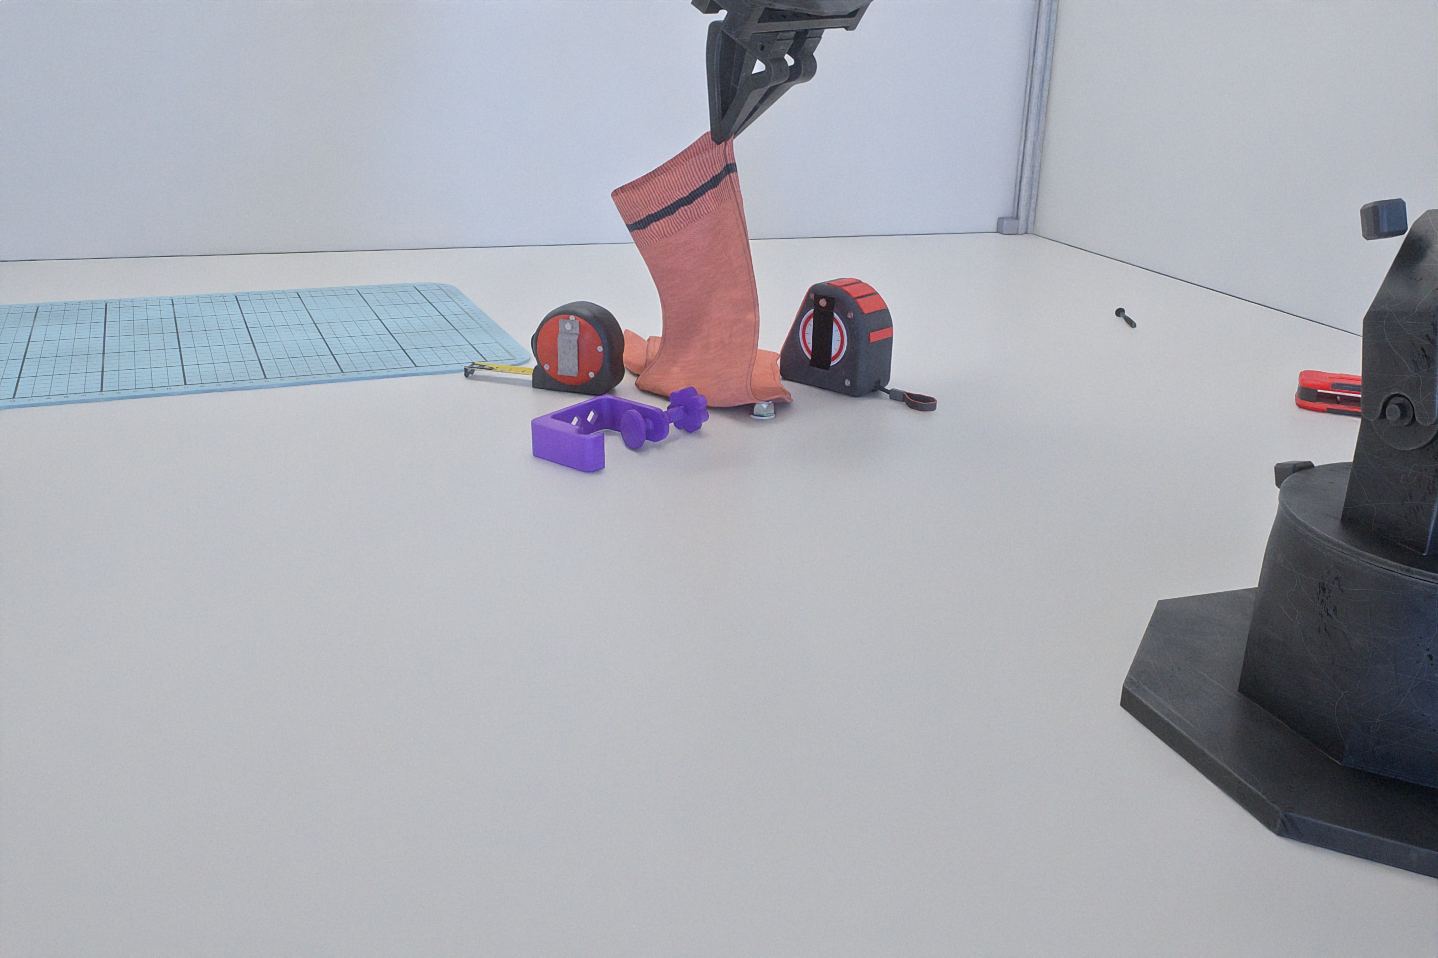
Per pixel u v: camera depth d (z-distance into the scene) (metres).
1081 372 0.947
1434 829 0.404
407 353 0.936
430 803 0.418
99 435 0.753
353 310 1.059
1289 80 1.135
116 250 1.248
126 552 0.598
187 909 0.367
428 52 1.278
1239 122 1.198
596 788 0.429
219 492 0.672
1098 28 1.388
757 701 0.485
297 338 0.967
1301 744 0.449
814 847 0.402
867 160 1.463
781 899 0.378
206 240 1.270
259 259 1.262
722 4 0.721
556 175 1.357
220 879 0.379
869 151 1.460
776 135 1.419
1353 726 0.432
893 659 0.520
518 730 0.461
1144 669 0.498
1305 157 1.125
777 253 1.372
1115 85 1.368
